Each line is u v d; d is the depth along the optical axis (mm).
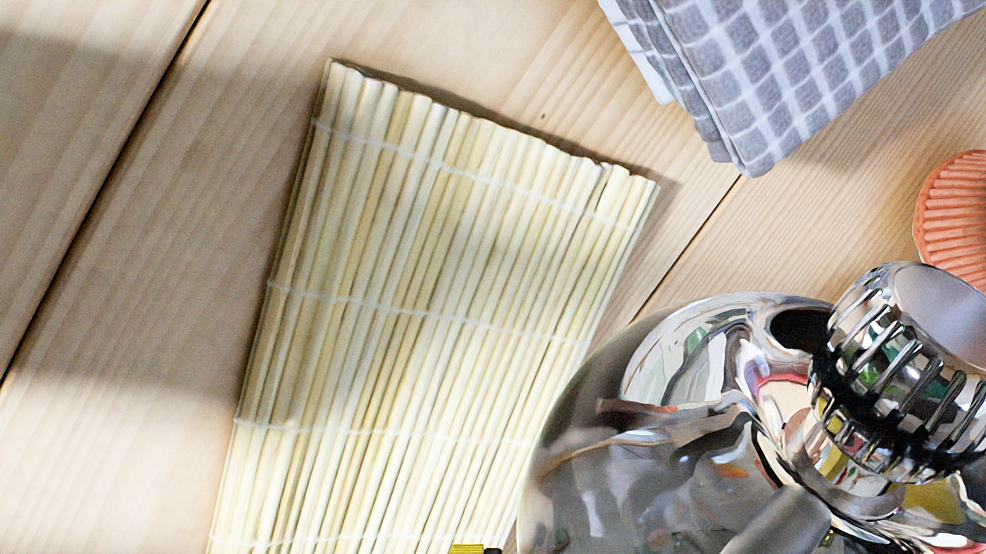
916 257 406
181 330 208
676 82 215
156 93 175
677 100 228
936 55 326
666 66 213
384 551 294
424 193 218
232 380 225
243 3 174
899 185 362
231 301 212
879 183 353
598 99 246
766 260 338
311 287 215
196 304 207
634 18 204
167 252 195
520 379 283
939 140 361
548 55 227
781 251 340
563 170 241
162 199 187
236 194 197
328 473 256
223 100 183
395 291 232
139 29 165
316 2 183
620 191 259
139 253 191
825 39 210
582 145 252
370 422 255
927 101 340
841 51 217
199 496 240
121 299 194
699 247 310
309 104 196
